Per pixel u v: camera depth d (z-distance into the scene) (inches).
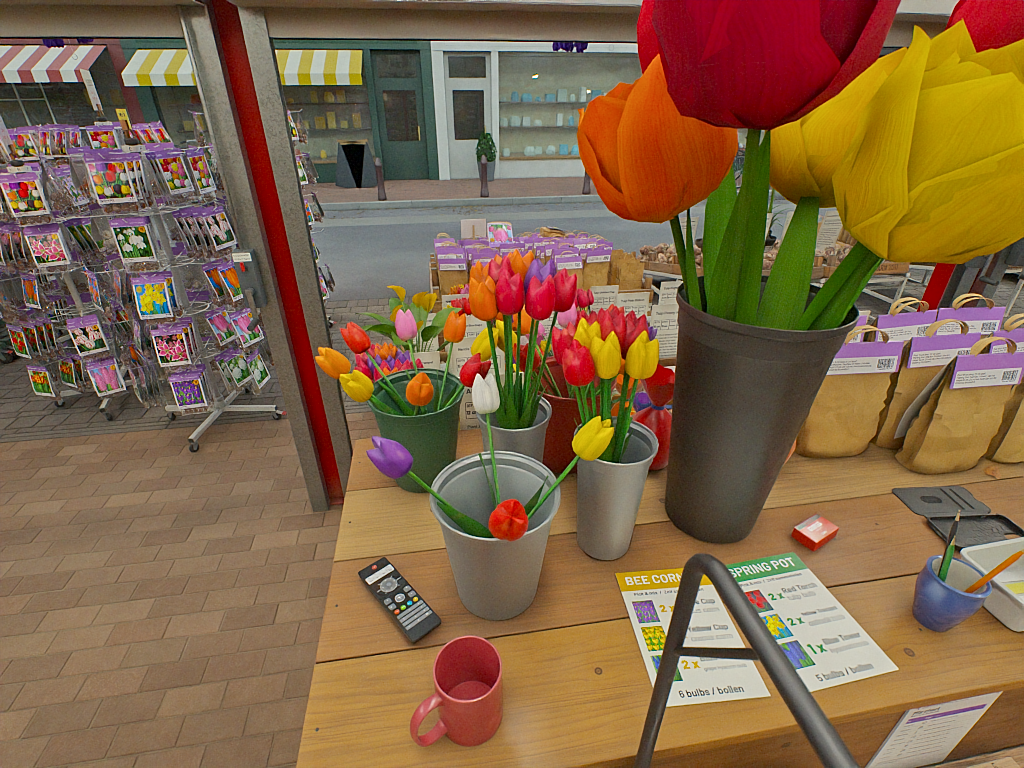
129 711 67.88
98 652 75.19
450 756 23.27
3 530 96.75
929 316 44.74
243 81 67.13
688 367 29.59
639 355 25.55
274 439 122.81
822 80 15.41
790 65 14.88
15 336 117.09
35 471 112.32
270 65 64.50
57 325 161.51
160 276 97.54
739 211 21.94
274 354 83.62
